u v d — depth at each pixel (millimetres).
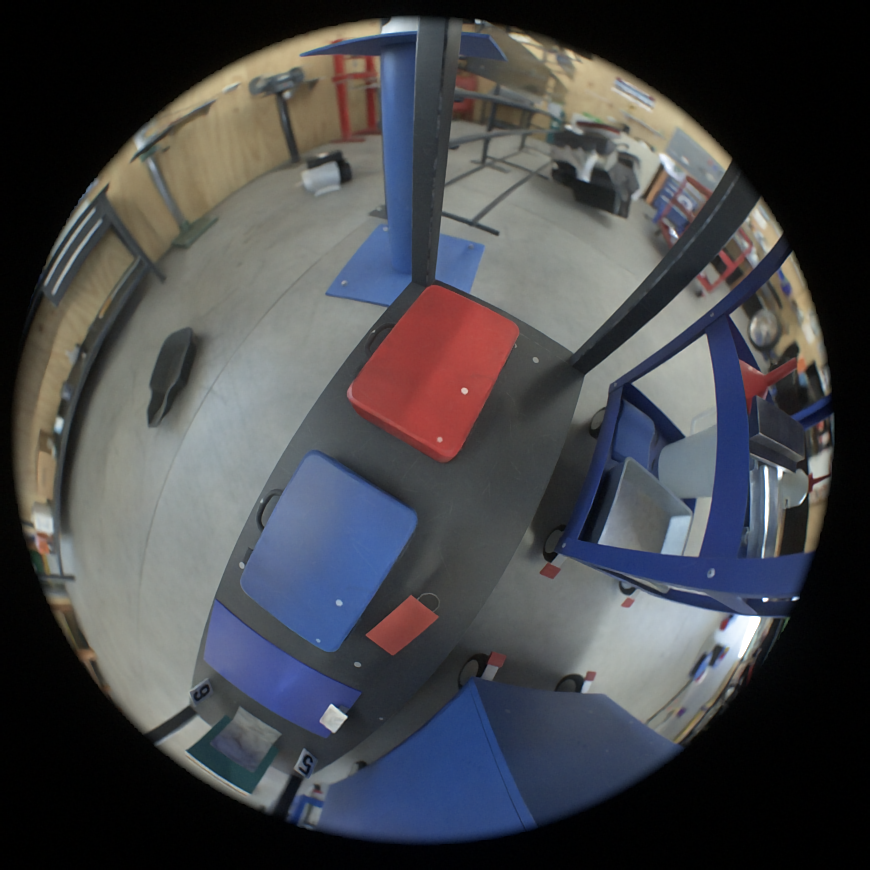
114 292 543
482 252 811
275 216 913
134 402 634
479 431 421
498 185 1039
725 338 175
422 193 287
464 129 1632
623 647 476
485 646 507
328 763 199
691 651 395
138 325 744
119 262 544
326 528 309
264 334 708
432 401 357
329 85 620
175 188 576
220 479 590
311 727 246
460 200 946
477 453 412
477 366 373
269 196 1004
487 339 386
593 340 386
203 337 708
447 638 333
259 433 628
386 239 815
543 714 242
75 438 546
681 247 139
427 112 144
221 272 801
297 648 312
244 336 706
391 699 292
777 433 87
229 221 944
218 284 780
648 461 509
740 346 187
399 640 328
